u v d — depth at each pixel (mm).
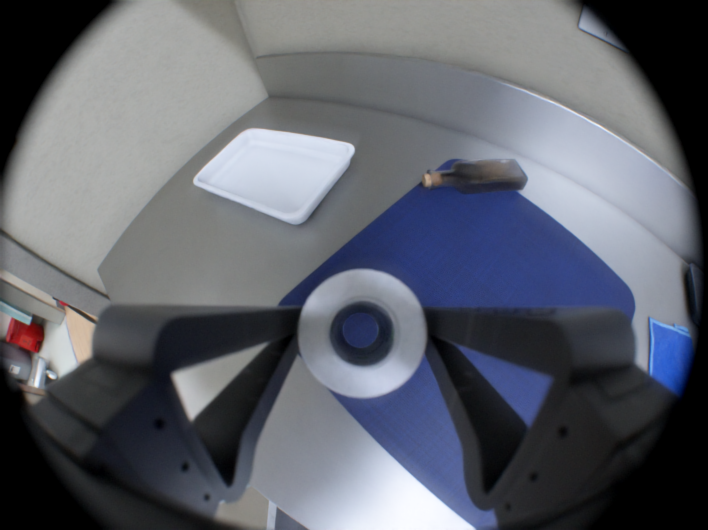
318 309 83
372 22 263
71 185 244
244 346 55
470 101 279
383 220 268
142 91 276
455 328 65
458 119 315
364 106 390
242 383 67
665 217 172
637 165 170
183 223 321
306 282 247
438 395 183
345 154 309
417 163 306
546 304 200
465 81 258
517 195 262
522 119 252
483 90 254
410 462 162
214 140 421
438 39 244
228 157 355
